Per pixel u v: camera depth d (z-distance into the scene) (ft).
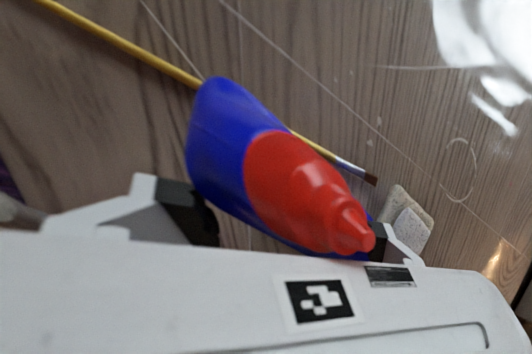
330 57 0.525
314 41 0.500
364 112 0.612
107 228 0.173
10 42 0.344
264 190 0.188
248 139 0.179
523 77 0.791
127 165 0.458
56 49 0.364
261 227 0.273
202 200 0.245
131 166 0.461
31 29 0.347
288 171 0.180
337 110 0.581
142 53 0.394
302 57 0.503
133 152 0.453
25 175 0.406
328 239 0.210
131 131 0.440
